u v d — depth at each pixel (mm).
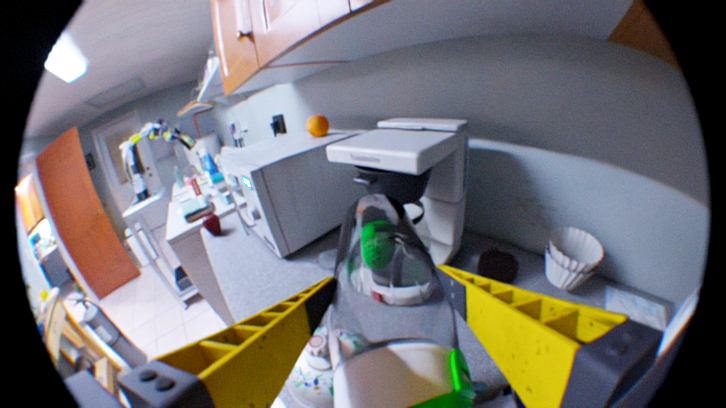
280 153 582
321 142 623
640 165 227
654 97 150
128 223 1085
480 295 70
